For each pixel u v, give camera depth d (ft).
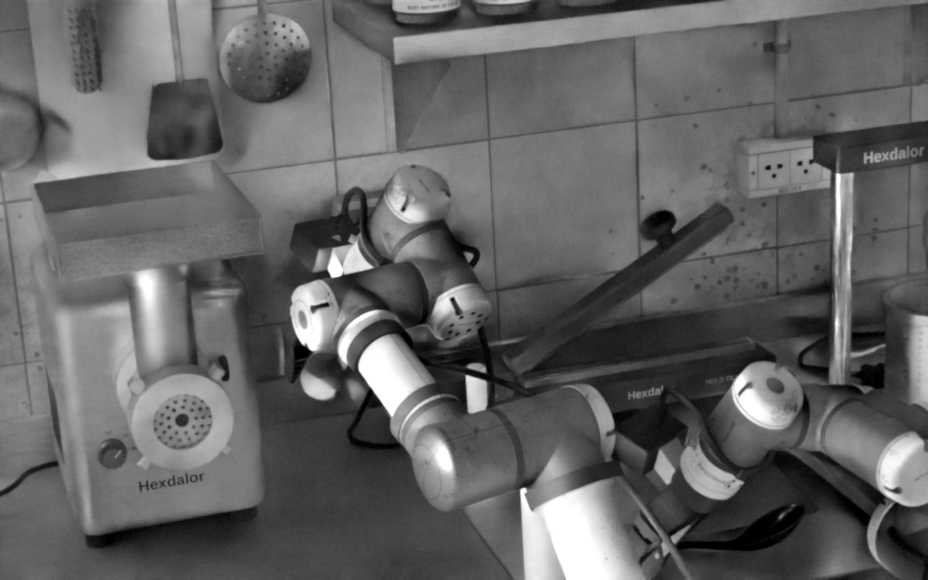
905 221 8.761
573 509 5.472
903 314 6.923
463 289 5.952
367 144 7.850
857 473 5.711
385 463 7.541
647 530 6.043
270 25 7.411
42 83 7.360
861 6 7.336
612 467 5.550
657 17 7.086
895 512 6.242
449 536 6.906
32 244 7.539
